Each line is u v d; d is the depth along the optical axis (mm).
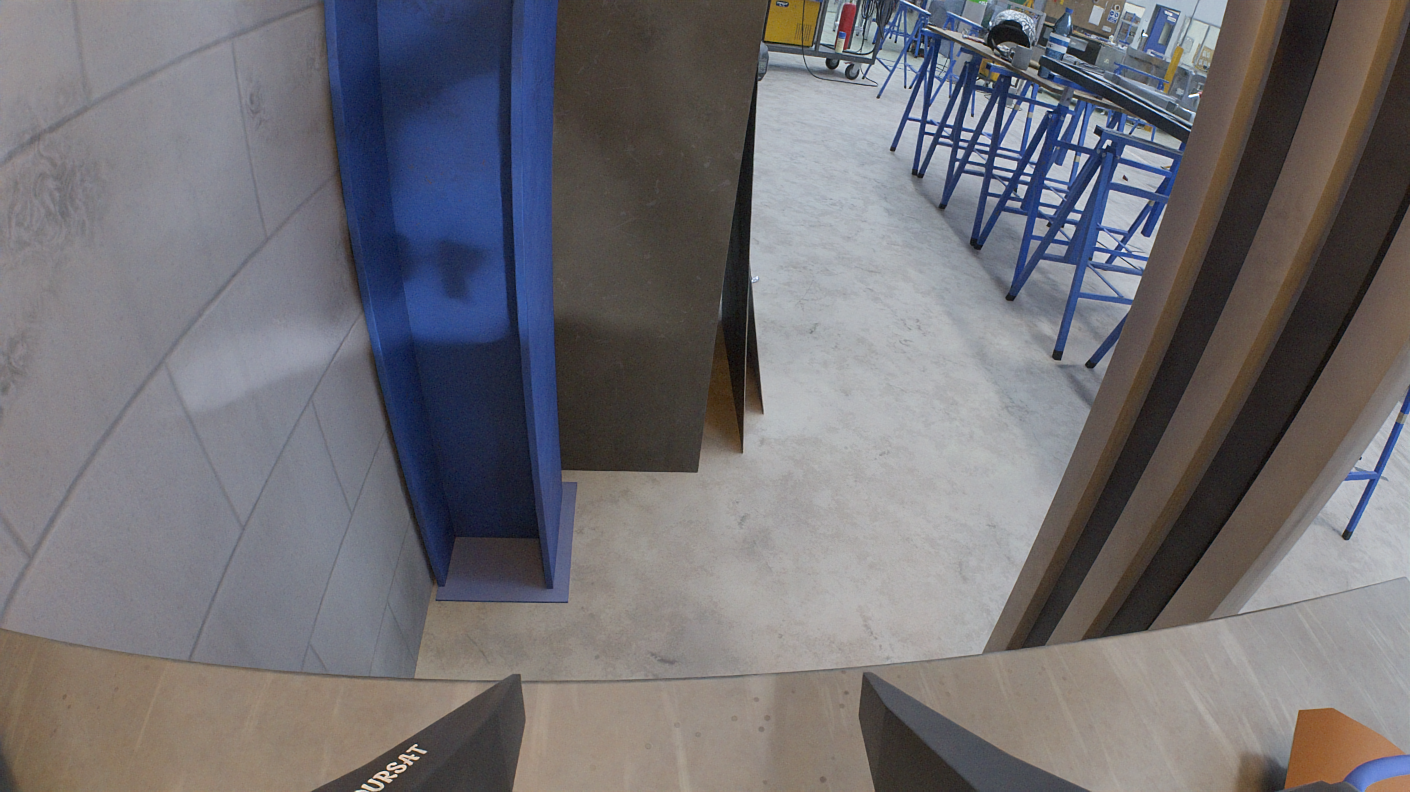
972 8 6552
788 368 1949
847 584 1385
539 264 914
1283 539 408
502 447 1128
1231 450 453
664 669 1148
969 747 89
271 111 499
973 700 225
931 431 1857
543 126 828
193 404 428
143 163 329
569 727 188
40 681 133
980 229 3251
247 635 503
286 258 575
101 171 285
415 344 959
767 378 1890
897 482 1664
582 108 971
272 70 484
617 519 1389
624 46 922
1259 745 226
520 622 1150
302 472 638
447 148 782
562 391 1321
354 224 700
